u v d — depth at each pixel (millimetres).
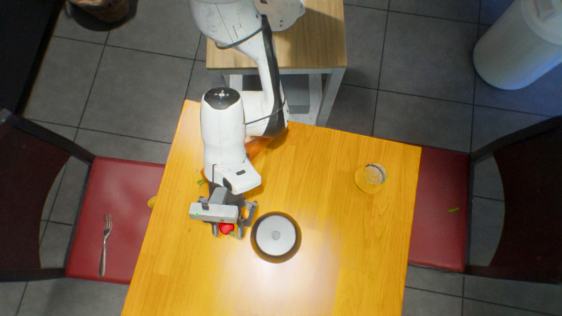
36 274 1198
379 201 1088
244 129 770
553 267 1011
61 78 2002
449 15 2091
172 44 2051
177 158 1119
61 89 1987
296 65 1216
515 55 1734
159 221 1075
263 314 1015
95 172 1404
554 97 1973
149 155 1900
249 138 1134
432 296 1738
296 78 1728
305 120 1786
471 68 2014
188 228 1070
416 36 2061
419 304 1729
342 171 1109
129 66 2019
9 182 1147
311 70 1245
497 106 1962
